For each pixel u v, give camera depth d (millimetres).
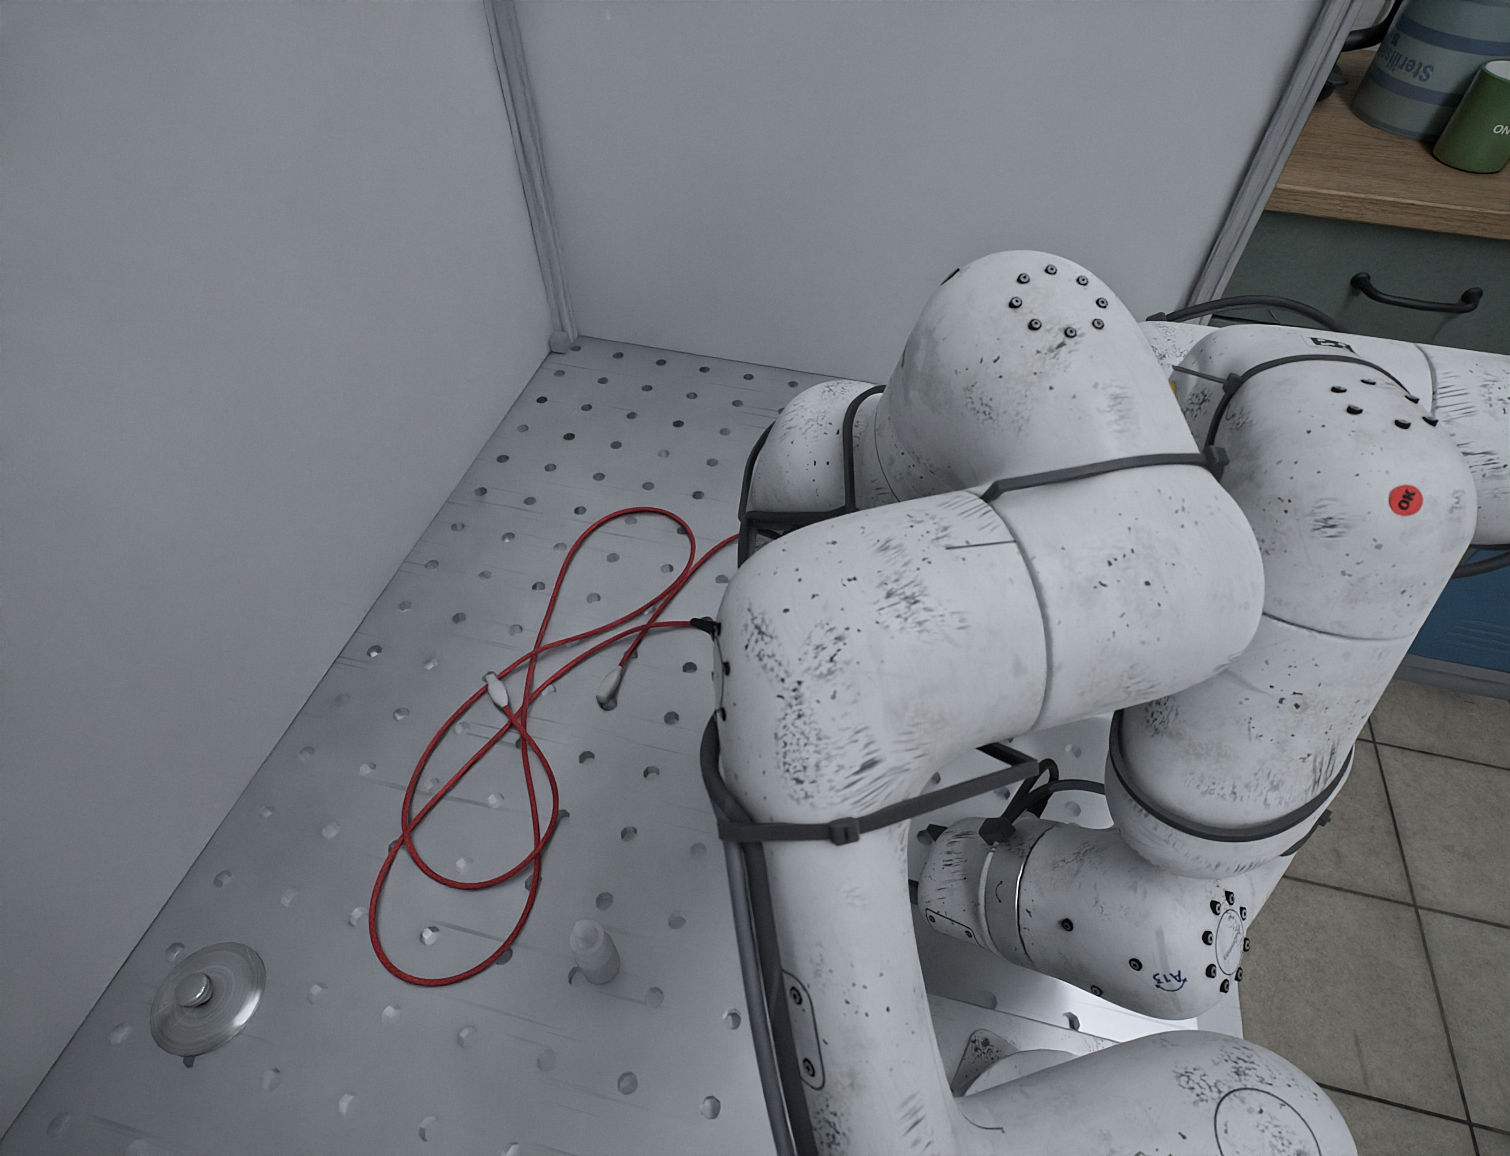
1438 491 254
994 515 238
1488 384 322
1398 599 267
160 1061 516
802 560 231
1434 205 926
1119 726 356
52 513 447
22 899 472
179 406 510
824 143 770
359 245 637
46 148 409
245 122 517
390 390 708
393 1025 531
